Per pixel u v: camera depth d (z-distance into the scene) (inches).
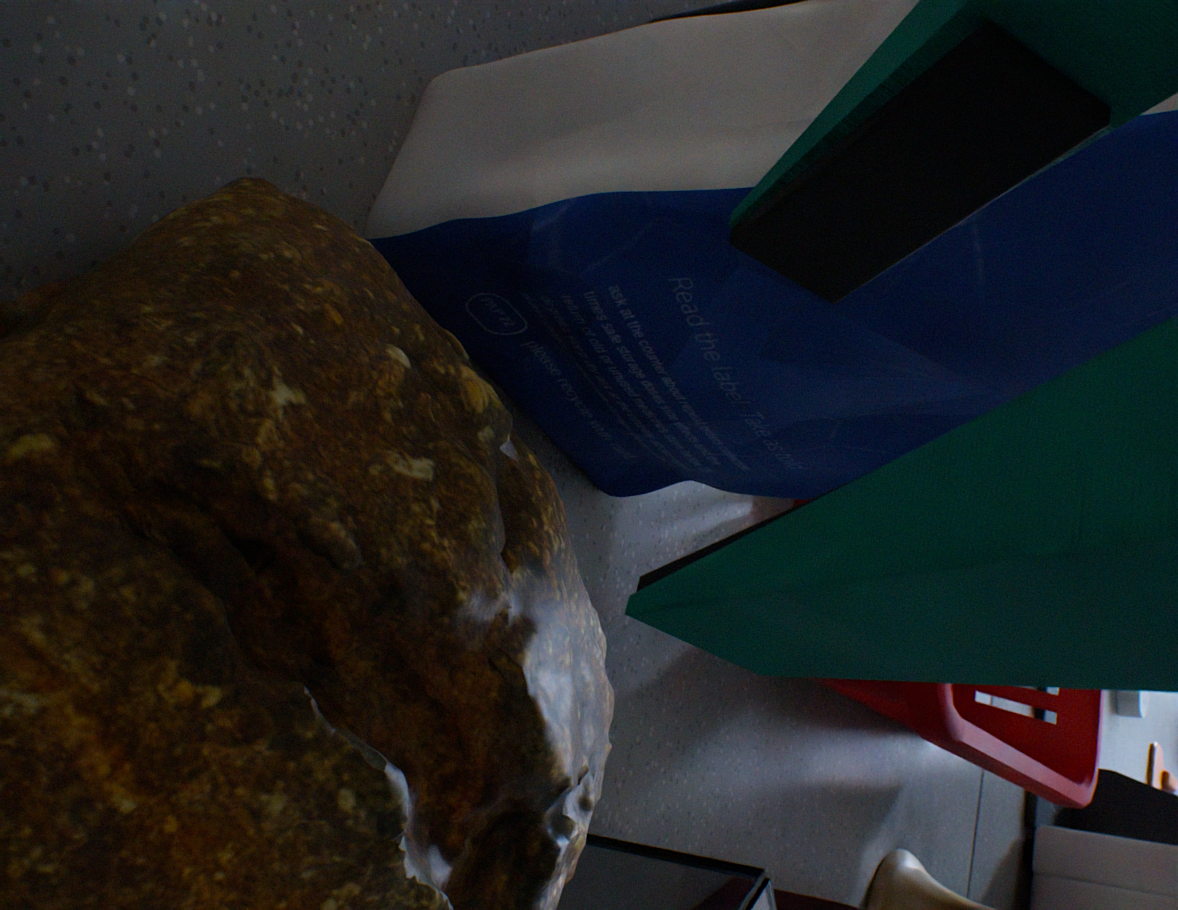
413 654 7.76
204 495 7.19
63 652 6.54
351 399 7.97
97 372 7.28
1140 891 29.78
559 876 9.02
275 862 7.11
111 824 6.66
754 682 19.12
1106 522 2.05
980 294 9.97
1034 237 9.37
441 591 7.83
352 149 11.96
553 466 14.72
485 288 12.10
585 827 9.42
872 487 2.79
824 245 4.33
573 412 13.80
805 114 10.53
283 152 11.24
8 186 9.07
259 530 7.27
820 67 10.50
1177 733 51.39
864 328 10.76
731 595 3.20
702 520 17.72
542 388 13.51
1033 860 31.26
